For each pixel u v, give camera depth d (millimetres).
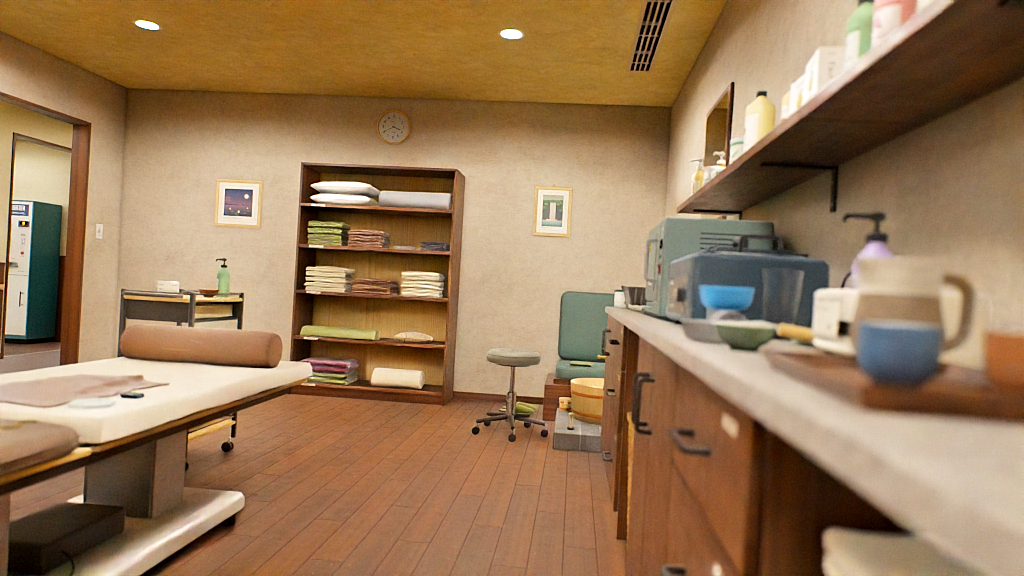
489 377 5292
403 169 5005
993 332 531
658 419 1385
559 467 3428
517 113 5276
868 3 1174
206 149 5497
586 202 5228
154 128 5536
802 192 2000
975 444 395
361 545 2280
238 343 2508
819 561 670
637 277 5193
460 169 5315
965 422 473
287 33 4073
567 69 4438
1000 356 523
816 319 1083
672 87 4691
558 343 5167
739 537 705
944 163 1225
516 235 5275
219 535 2295
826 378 570
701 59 3926
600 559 2279
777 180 1981
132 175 5552
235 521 2420
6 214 5949
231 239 5477
